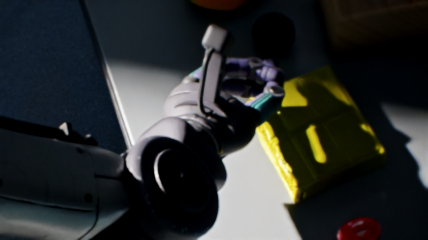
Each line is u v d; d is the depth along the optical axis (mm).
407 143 720
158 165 556
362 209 699
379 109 735
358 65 754
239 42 772
